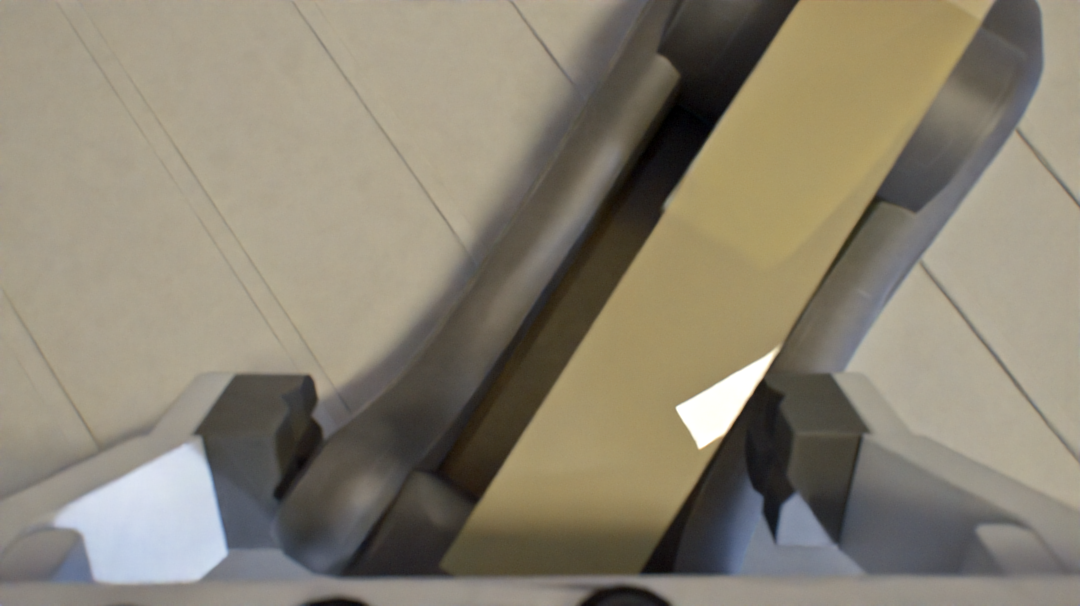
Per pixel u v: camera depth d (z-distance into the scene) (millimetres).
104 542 81
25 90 150
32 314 141
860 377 103
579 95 162
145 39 154
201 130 151
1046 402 156
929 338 158
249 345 144
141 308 143
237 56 156
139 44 154
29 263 143
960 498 82
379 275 149
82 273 143
